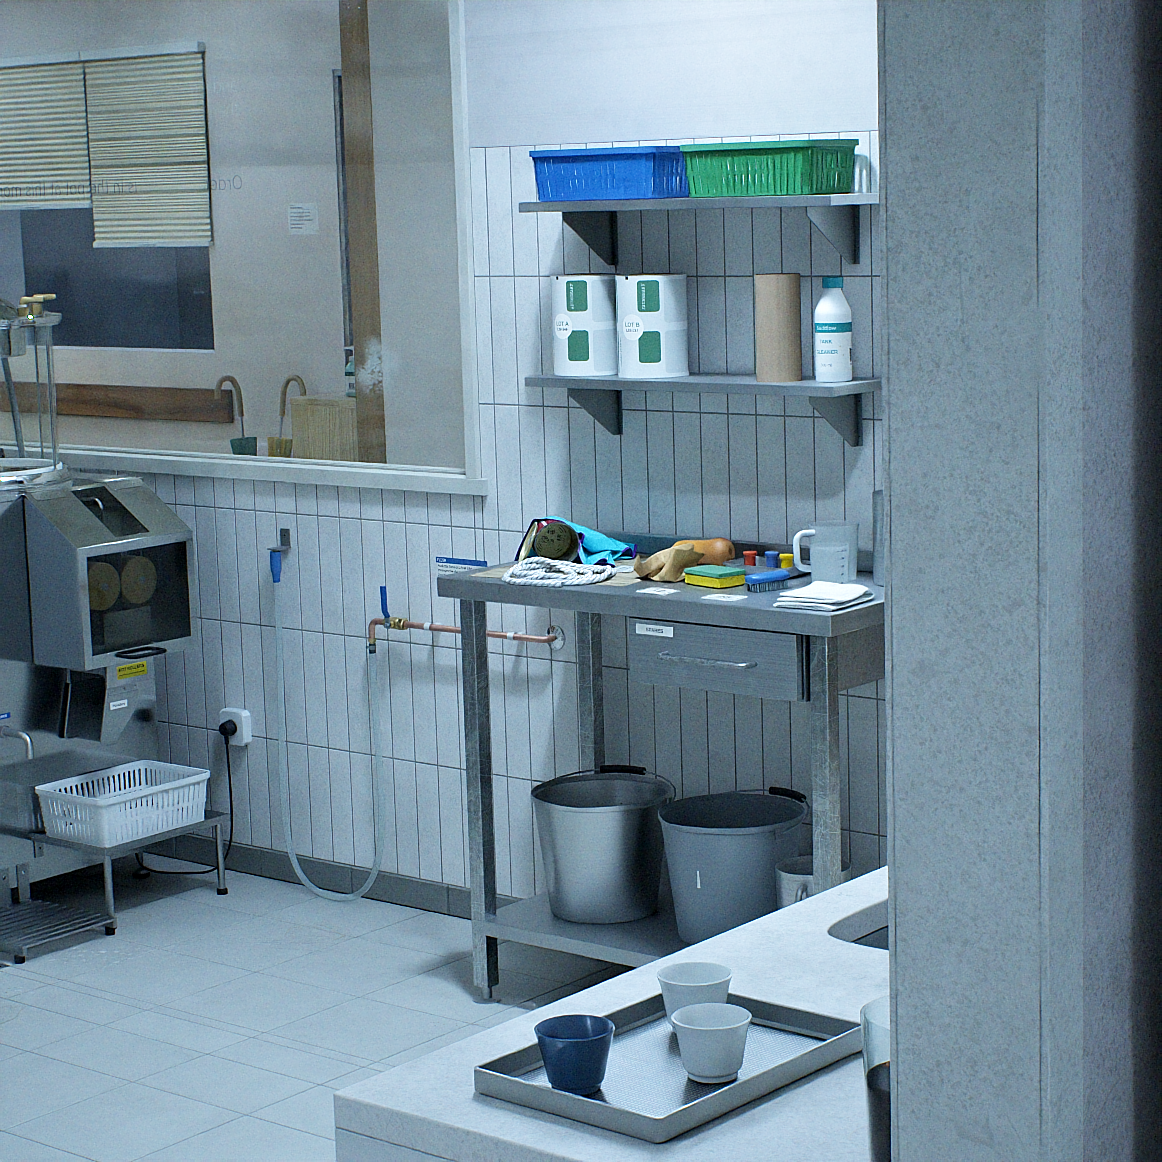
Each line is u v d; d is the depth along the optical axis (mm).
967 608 1574
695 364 5142
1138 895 1677
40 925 5652
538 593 4875
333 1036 4976
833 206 4801
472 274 5475
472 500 5568
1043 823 1561
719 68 5009
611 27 5160
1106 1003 1652
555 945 5010
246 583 6051
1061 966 1584
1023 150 1508
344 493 5808
